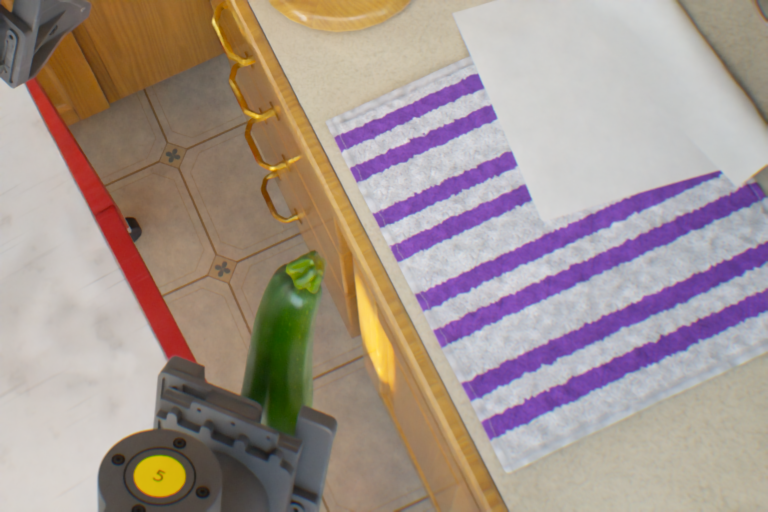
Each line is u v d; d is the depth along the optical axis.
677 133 0.998
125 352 0.998
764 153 0.968
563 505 0.884
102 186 1.745
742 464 0.878
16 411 0.989
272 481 0.614
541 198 0.991
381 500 1.752
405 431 1.545
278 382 0.696
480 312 0.956
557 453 0.901
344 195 1.024
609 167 0.994
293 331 0.682
